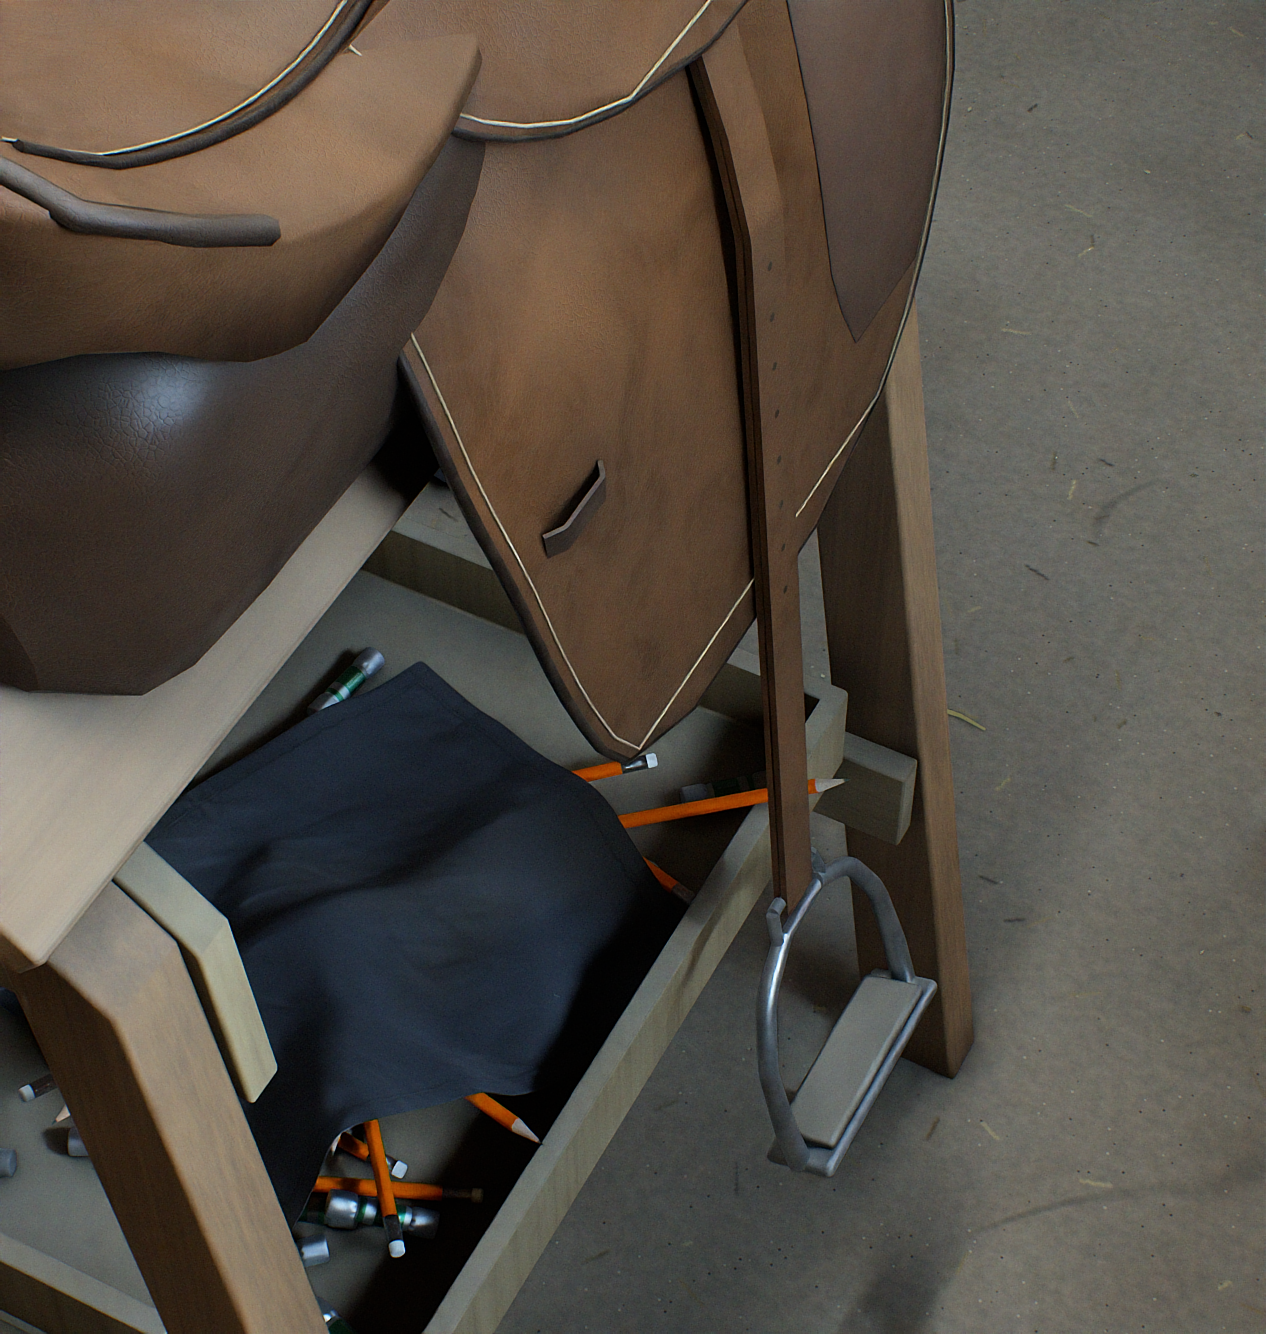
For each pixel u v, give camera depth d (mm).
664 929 1466
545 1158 1339
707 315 1102
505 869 1461
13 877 889
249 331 823
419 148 890
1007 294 2235
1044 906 1866
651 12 1017
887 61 1166
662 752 1551
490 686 1582
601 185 1020
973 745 1951
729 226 1100
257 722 1567
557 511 1034
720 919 1446
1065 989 1825
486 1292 1310
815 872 1402
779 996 1823
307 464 909
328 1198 1353
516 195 982
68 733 911
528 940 1444
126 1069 943
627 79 1007
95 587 858
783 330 1141
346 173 860
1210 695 1977
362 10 922
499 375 984
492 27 954
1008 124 2364
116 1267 1358
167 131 839
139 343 792
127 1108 965
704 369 1112
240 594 915
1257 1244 1711
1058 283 2243
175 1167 982
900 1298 1689
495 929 1447
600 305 1030
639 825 1486
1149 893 1872
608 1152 1752
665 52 1023
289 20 909
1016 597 2036
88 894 902
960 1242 1712
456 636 1605
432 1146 1397
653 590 1130
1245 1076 1784
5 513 841
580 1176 1384
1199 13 2451
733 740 1556
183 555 864
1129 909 1864
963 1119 1765
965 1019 1771
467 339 966
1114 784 1929
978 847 1896
